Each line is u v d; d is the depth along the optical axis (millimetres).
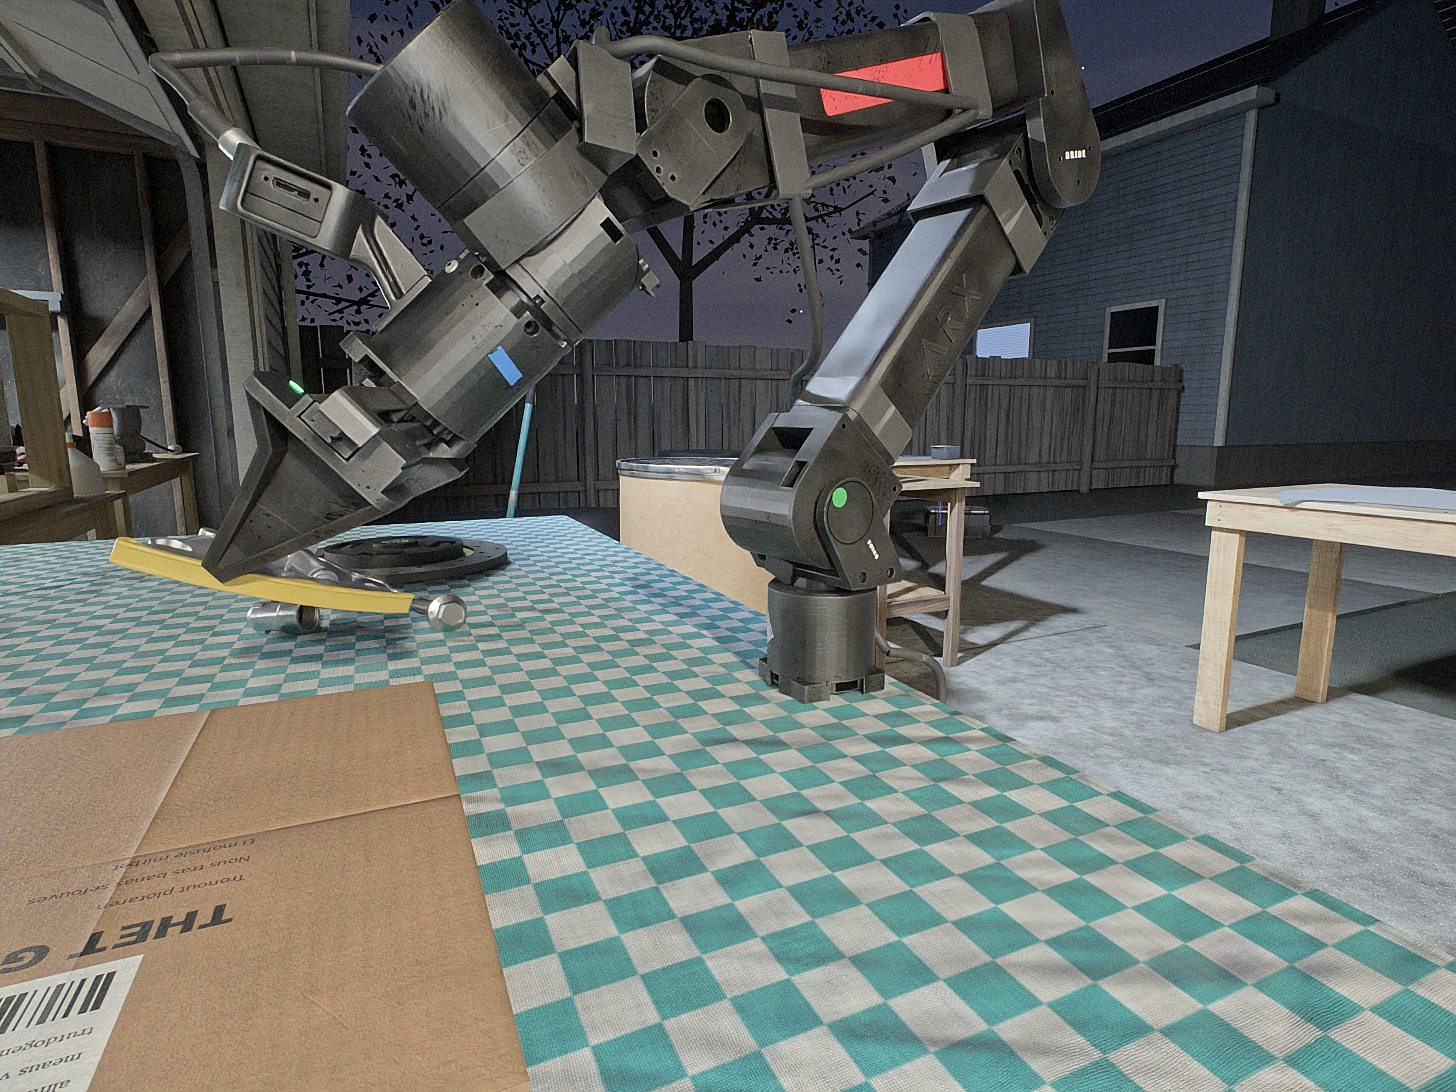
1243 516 2439
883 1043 190
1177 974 214
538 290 302
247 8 2484
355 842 272
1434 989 208
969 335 445
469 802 309
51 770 328
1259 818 2049
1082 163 460
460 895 242
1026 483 10694
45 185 3954
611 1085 178
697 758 349
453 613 544
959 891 251
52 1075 176
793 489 378
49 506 2140
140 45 2190
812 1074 181
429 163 278
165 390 4295
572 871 262
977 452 10216
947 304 430
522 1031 194
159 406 4367
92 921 230
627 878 258
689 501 2075
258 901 239
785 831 287
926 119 404
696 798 312
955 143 492
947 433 9944
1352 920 237
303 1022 191
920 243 455
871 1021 197
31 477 2274
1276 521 2353
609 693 430
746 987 209
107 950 217
